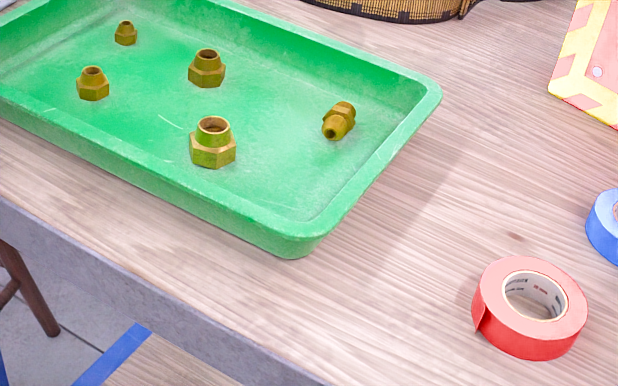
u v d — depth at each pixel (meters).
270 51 0.590
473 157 0.545
